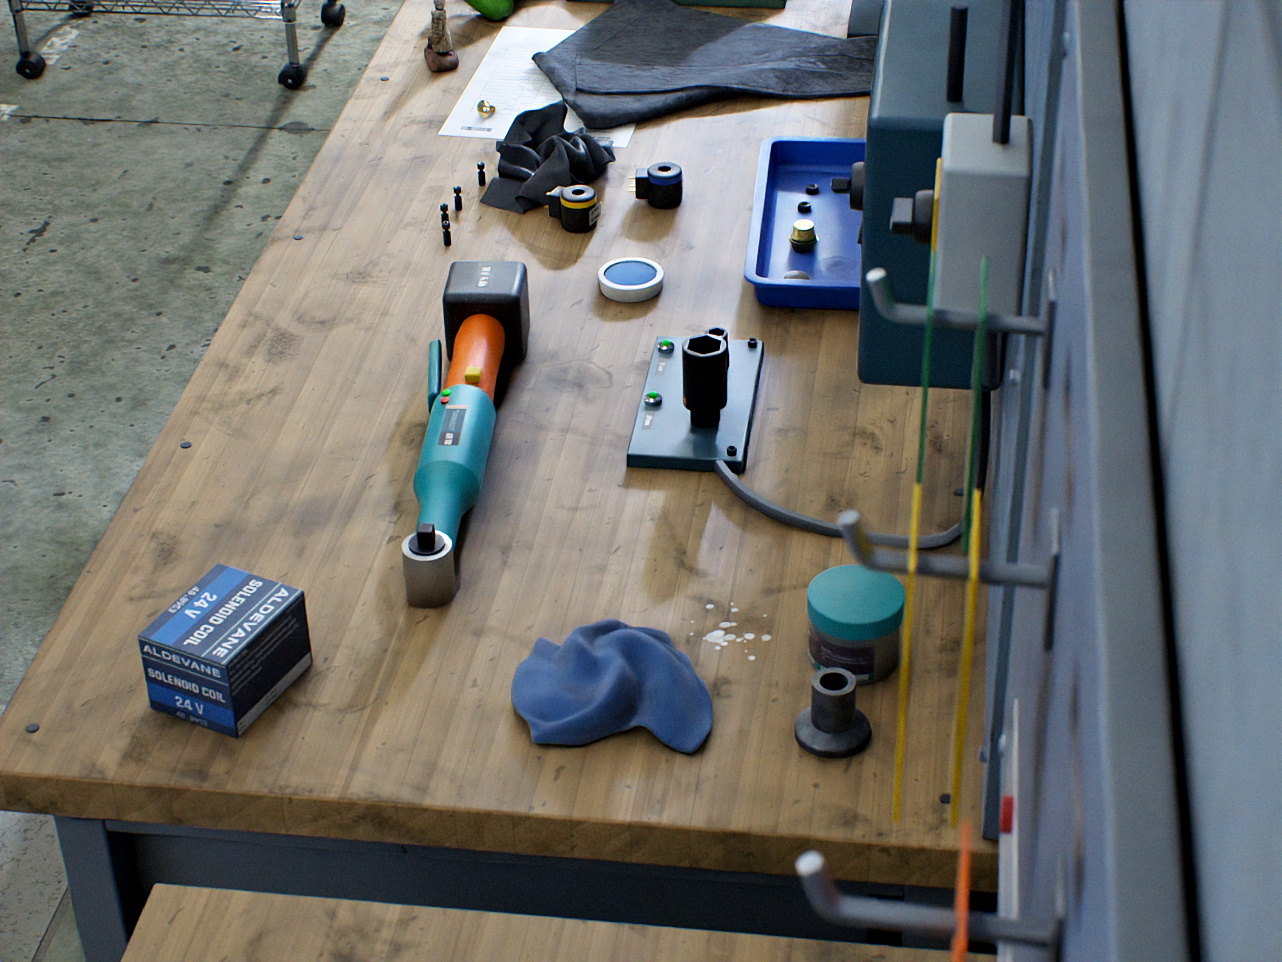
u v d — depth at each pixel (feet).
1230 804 1.647
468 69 8.747
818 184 7.879
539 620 5.936
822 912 2.285
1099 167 2.771
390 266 7.495
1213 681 1.785
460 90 8.594
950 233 4.634
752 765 5.459
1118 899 1.763
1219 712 1.738
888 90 5.430
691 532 6.242
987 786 5.142
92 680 5.773
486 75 8.692
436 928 4.813
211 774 5.473
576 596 6.017
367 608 5.993
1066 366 2.801
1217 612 1.787
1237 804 1.612
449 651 5.839
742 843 5.295
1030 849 2.944
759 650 5.816
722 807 5.342
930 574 2.760
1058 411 2.921
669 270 7.435
